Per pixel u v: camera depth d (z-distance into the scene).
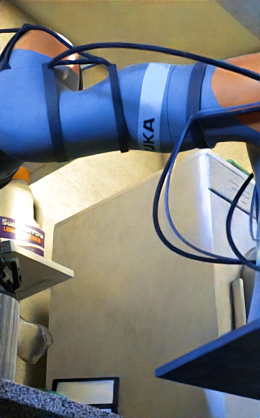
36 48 1.210
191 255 1.097
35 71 1.191
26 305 2.245
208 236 1.839
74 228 2.210
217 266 1.801
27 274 1.969
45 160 1.210
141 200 2.055
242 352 0.951
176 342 1.783
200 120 1.133
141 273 1.950
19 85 1.183
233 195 1.970
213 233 1.840
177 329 1.796
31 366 2.176
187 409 1.688
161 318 1.844
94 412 1.195
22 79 1.185
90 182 2.674
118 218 2.093
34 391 1.121
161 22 2.785
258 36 2.346
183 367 0.995
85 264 2.116
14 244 1.869
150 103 1.152
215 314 1.735
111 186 2.755
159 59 2.950
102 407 1.253
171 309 1.833
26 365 2.164
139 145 1.196
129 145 1.199
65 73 1.215
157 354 1.810
